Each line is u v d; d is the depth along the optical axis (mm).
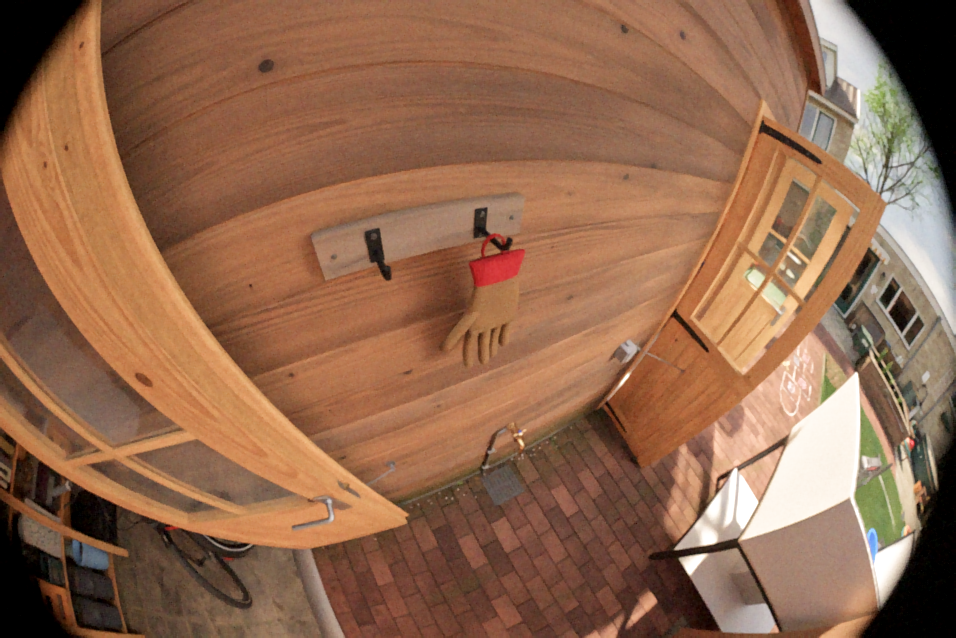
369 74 193
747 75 304
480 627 951
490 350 512
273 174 219
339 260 307
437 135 271
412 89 221
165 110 107
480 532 1346
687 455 1586
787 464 673
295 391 444
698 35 218
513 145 315
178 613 527
